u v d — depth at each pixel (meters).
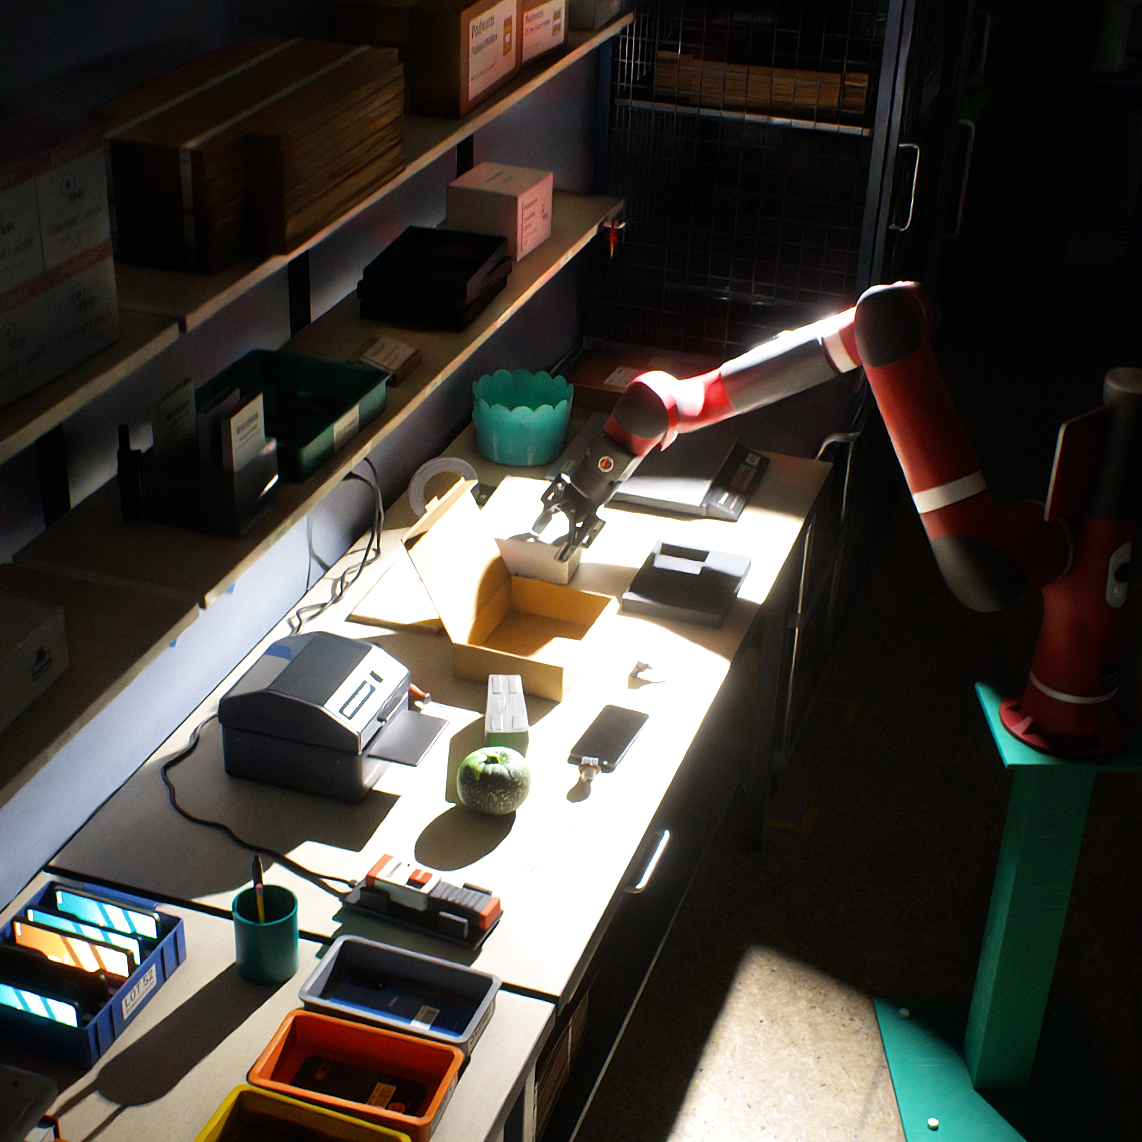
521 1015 2.229
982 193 6.516
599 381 3.934
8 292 1.730
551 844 2.518
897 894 3.882
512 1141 2.450
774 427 3.881
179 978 2.266
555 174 3.956
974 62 6.215
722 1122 3.311
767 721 3.820
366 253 3.097
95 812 2.586
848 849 4.009
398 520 3.317
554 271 3.156
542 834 2.537
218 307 2.045
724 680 2.905
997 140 6.662
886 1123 3.321
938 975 3.667
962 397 6.135
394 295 2.880
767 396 3.055
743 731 4.118
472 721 2.770
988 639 4.792
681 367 4.014
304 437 2.518
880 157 3.915
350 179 2.281
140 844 2.490
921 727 4.429
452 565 2.888
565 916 2.390
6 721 1.902
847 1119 3.327
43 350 1.799
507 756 2.557
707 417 3.102
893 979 3.653
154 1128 2.055
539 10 2.916
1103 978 3.675
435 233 3.039
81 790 2.537
